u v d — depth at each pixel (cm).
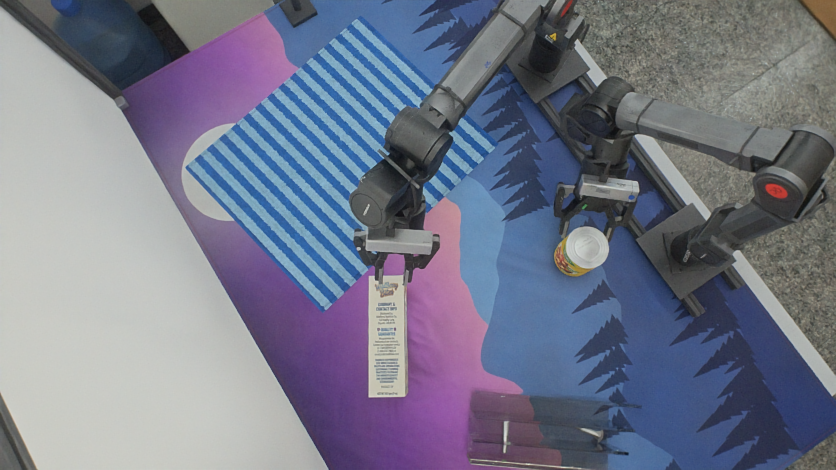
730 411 108.3
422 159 73.3
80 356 51.8
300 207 115.9
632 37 212.2
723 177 201.5
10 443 35.5
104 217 76.7
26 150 66.5
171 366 68.6
